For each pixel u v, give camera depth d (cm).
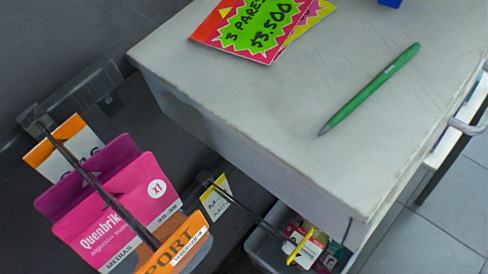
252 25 37.4
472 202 114.3
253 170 38.4
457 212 113.3
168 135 51.6
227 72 34.9
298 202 35.6
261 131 30.7
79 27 32.6
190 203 60.9
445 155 101.0
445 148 102.2
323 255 103.5
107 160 30.3
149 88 43.7
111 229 29.5
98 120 40.3
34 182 37.8
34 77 31.7
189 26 39.3
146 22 38.2
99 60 33.6
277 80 33.6
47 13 29.4
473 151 124.0
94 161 29.2
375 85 30.8
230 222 90.7
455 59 32.4
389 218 115.2
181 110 41.1
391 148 28.3
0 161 29.6
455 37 33.9
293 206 37.7
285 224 117.5
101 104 39.2
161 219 33.5
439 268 105.0
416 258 107.5
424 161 100.9
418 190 119.0
